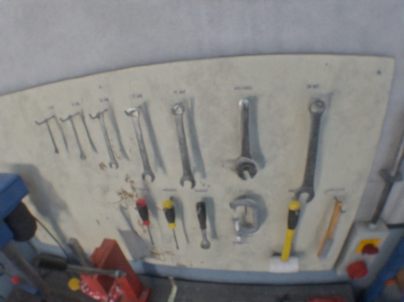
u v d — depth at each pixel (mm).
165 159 661
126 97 582
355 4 395
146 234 862
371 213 667
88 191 799
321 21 433
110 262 739
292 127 545
